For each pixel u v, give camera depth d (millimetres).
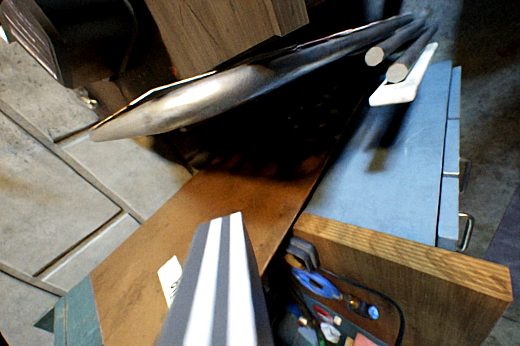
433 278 206
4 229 369
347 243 264
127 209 513
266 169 462
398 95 202
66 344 321
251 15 94
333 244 284
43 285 415
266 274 340
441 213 258
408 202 286
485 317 200
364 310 352
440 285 207
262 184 423
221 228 51
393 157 371
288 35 848
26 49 150
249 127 741
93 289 394
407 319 308
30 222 392
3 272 373
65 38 105
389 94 208
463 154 766
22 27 118
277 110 754
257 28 96
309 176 377
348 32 239
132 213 523
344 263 305
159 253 392
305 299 655
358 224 291
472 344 247
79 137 436
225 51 117
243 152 591
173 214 487
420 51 293
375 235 257
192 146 631
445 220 250
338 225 292
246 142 641
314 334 1104
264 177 440
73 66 130
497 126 659
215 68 133
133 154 509
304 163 416
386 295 295
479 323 212
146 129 127
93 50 125
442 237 237
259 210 364
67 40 107
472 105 659
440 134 370
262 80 119
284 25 95
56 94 404
